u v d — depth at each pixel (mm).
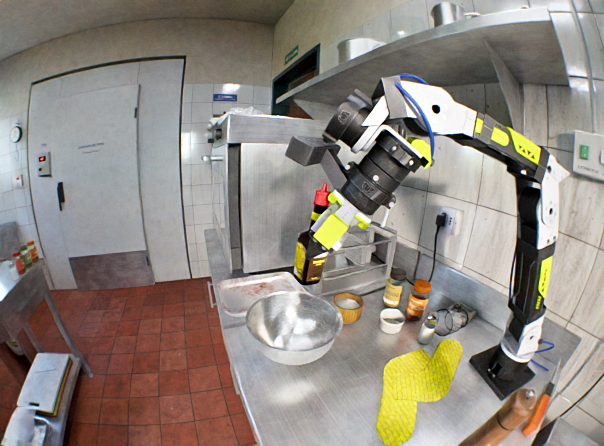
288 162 702
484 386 318
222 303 598
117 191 1773
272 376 406
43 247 1536
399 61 485
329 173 298
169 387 1099
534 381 273
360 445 259
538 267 237
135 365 1187
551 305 347
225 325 549
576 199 282
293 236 785
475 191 575
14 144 1078
